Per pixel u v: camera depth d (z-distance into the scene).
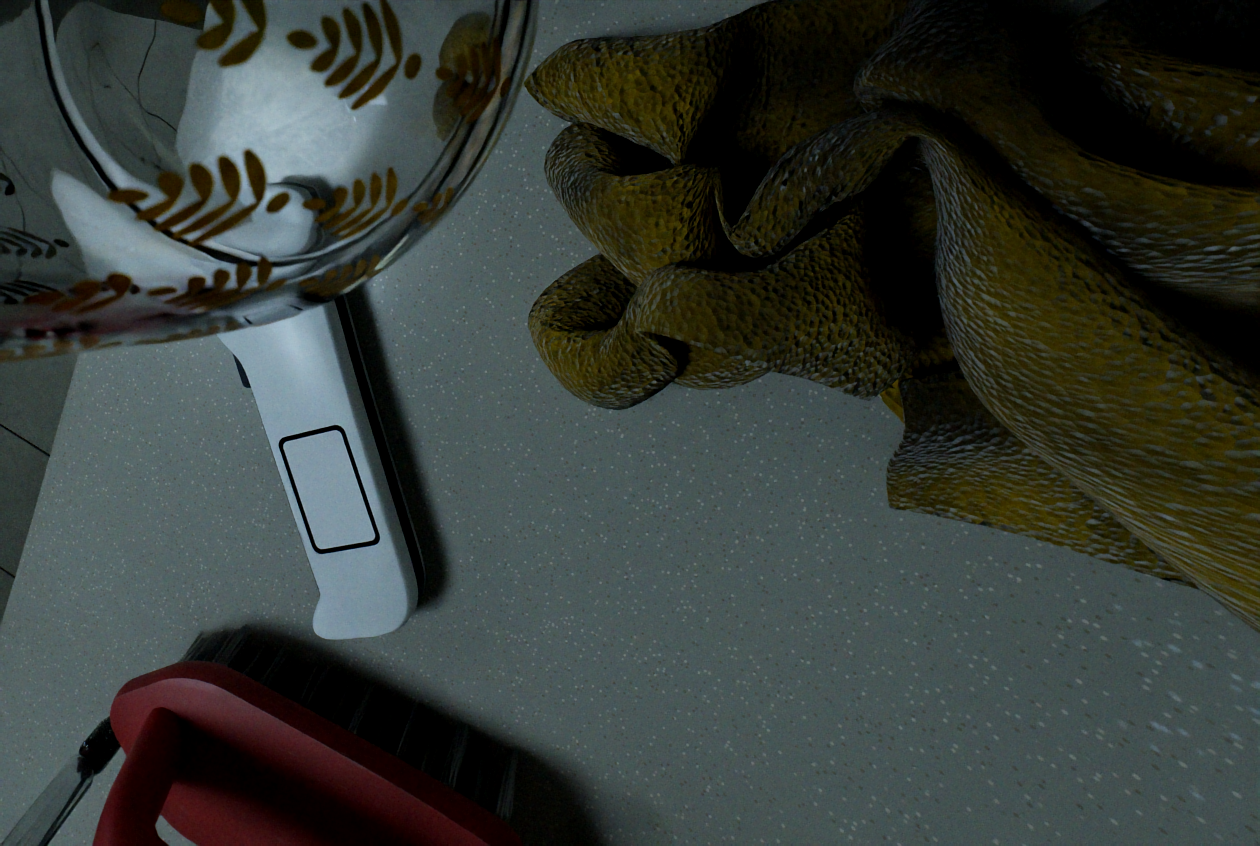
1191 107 0.179
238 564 0.308
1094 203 0.168
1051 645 0.225
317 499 0.272
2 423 1.511
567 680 0.270
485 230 0.263
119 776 0.259
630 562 0.259
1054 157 0.168
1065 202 0.172
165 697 0.281
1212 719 0.219
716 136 0.232
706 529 0.250
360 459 0.265
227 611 0.312
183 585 0.318
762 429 0.241
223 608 0.313
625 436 0.255
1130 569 0.217
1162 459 0.174
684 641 0.255
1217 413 0.167
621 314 0.242
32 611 0.346
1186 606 0.217
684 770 0.260
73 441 0.329
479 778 0.270
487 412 0.269
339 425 0.266
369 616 0.270
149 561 0.322
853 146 0.181
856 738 0.242
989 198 0.167
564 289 0.251
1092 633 0.222
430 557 0.281
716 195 0.206
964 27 0.188
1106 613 0.221
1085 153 0.165
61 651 0.343
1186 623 0.217
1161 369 0.165
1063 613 0.223
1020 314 0.172
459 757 0.269
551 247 0.257
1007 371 0.184
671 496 0.252
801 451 0.238
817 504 0.238
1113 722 0.224
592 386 0.226
